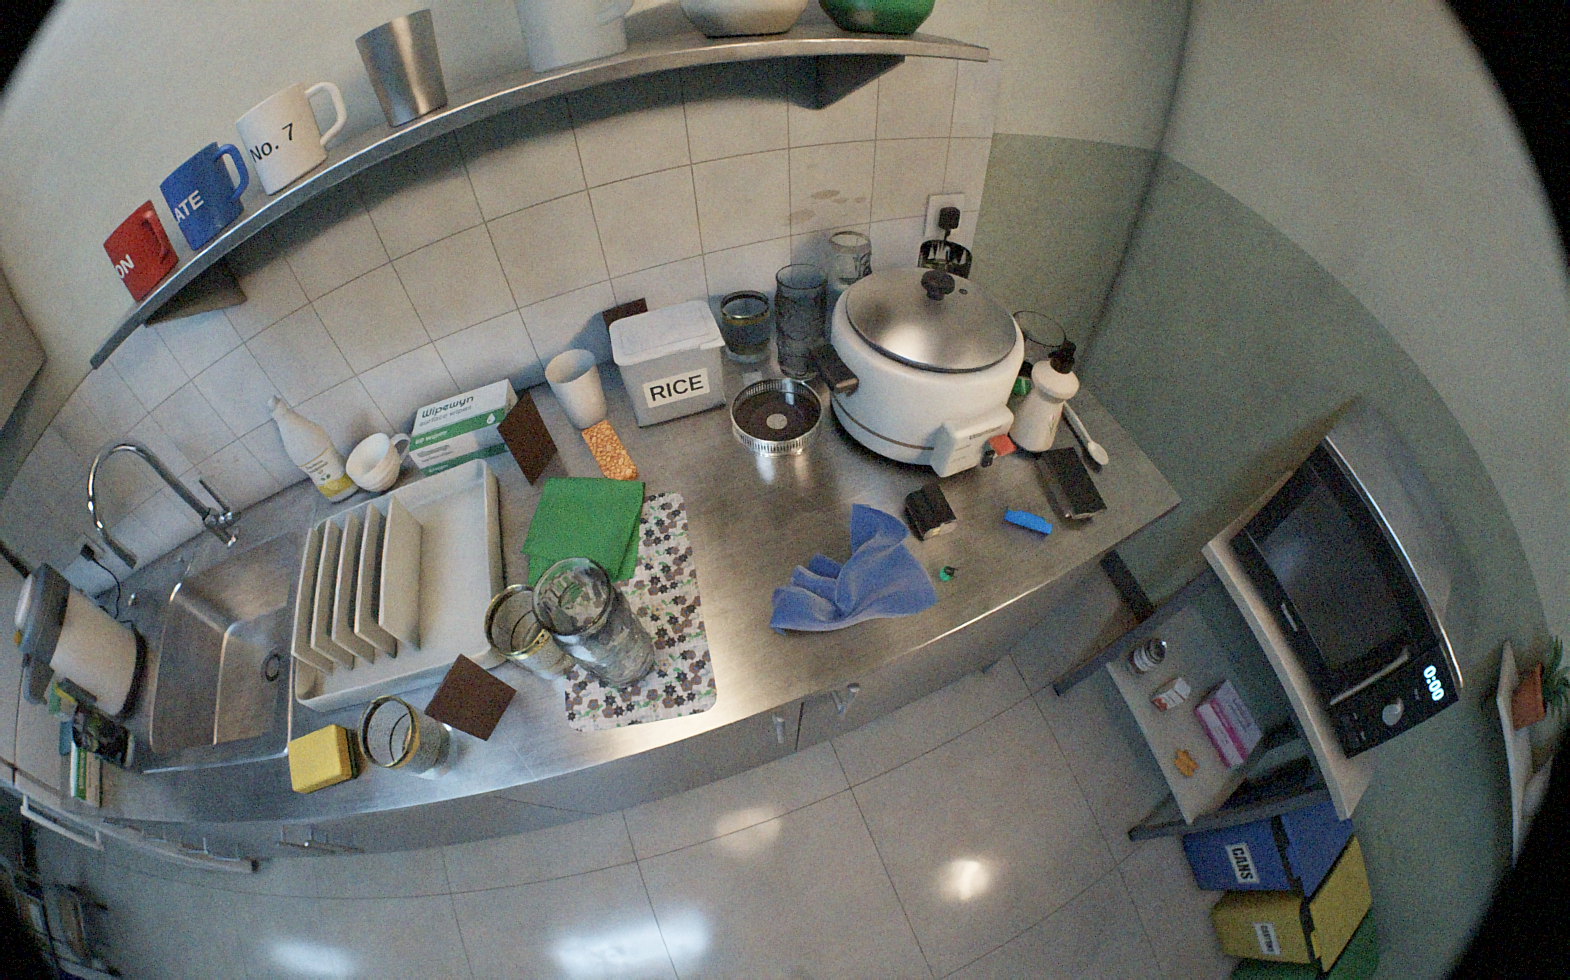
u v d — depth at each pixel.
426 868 1.058
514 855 1.109
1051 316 1.161
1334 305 0.533
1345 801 0.344
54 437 0.324
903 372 0.552
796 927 0.995
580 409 0.716
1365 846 0.409
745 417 0.734
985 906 0.970
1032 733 1.236
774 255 0.799
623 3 0.434
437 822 0.718
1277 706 0.831
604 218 0.655
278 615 0.760
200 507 0.585
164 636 0.542
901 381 0.555
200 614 0.663
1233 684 0.941
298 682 0.474
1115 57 0.609
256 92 0.296
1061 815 1.082
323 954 0.802
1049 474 0.638
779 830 1.154
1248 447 0.869
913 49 0.385
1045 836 1.056
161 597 0.592
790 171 0.690
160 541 0.633
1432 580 0.270
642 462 0.707
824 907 1.023
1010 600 0.550
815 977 0.908
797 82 0.580
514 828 0.940
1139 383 1.175
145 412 0.464
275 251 0.460
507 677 0.530
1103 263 1.064
